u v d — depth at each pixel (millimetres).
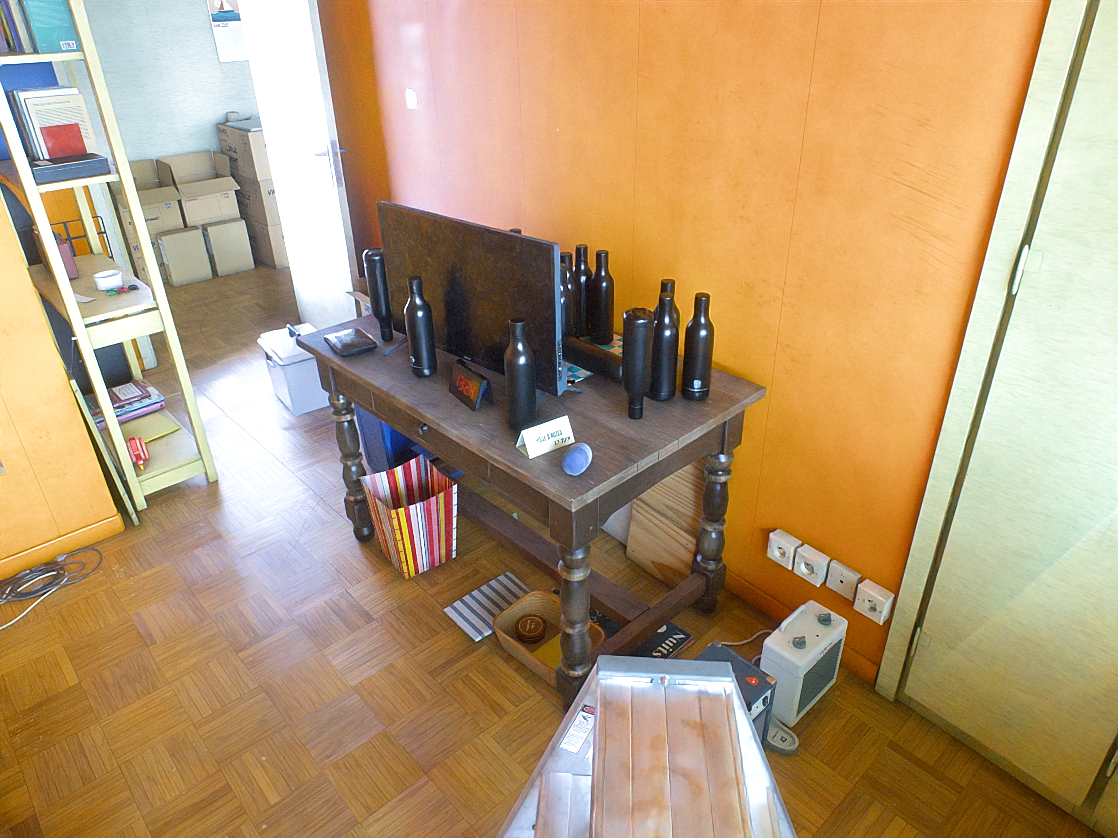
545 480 1608
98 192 3487
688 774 1006
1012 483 1567
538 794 1288
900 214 1593
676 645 2184
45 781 1861
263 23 3444
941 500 1713
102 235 3567
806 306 1846
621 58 2051
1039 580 1588
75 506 2592
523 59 2363
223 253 5128
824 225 1739
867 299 1714
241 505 2849
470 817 1759
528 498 1747
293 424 3375
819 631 1924
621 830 939
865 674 2069
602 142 2210
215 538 2679
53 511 2550
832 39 1586
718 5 1769
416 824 1746
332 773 1865
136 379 3409
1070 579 1537
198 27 4940
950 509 1724
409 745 1929
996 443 1566
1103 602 1501
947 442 1657
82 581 2496
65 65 3252
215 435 3305
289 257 4185
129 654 2215
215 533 2704
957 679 1824
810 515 2050
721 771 1009
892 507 1840
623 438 1751
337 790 1825
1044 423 1479
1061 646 1597
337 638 2254
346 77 3303
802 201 1763
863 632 2037
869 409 1802
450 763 1882
